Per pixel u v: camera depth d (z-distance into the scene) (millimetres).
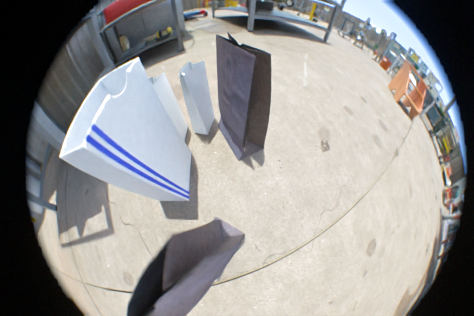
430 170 528
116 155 114
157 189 223
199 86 300
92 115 118
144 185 192
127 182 171
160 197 310
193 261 116
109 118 95
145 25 539
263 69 183
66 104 311
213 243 214
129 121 134
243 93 220
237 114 287
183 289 74
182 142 351
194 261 119
